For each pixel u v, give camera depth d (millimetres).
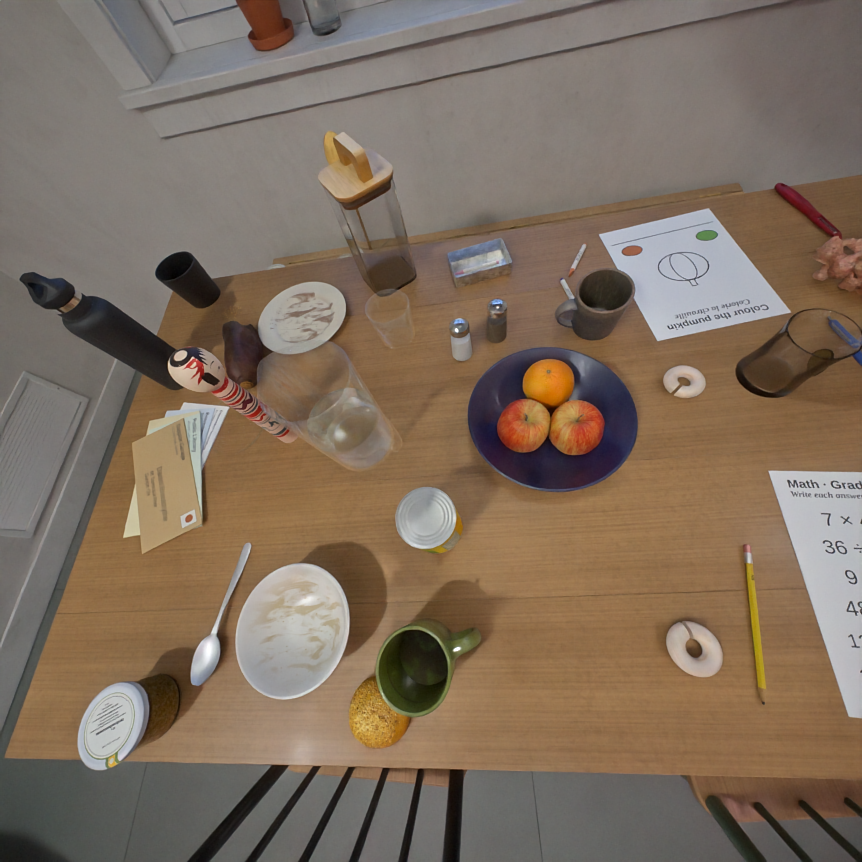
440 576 482
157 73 841
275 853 955
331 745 424
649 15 758
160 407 682
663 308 601
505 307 552
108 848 1014
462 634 427
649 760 377
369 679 431
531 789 930
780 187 659
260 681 411
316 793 994
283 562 523
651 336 584
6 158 971
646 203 1115
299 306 728
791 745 365
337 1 819
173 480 597
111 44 765
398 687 392
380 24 775
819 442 479
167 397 690
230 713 454
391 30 754
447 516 415
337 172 548
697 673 387
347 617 420
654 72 856
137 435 662
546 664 425
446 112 914
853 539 428
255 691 460
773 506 456
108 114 890
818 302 563
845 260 543
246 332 661
